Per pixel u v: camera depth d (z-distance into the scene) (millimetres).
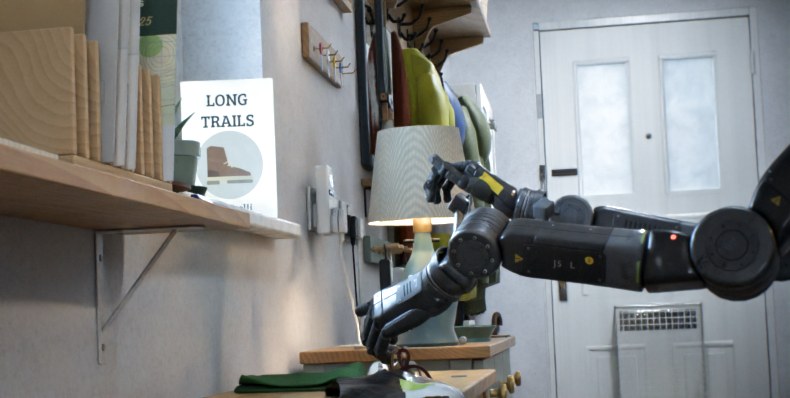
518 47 6218
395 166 2636
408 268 2674
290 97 2777
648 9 6125
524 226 1788
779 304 5956
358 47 3634
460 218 1897
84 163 1176
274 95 2631
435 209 2605
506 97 6215
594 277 1748
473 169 2254
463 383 2058
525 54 6210
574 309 6115
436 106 4185
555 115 6177
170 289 1914
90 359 1595
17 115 1164
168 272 1909
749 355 5972
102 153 1223
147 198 1310
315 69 3057
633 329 6060
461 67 6258
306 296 2835
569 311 6118
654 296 6057
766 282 1695
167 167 1400
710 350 6002
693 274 1691
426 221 2684
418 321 1862
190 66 2566
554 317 6129
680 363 5902
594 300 6102
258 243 2443
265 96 2455
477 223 1794
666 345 6036
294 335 2701
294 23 2854
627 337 6068
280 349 2573
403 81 4054
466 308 4937
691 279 1694
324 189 2875
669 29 6110
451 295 1844
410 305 1867
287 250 2677
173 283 1929
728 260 1667
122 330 1709
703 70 6086
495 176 2261
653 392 6035
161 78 1425
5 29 1236
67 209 1331
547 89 6190
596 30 6166
